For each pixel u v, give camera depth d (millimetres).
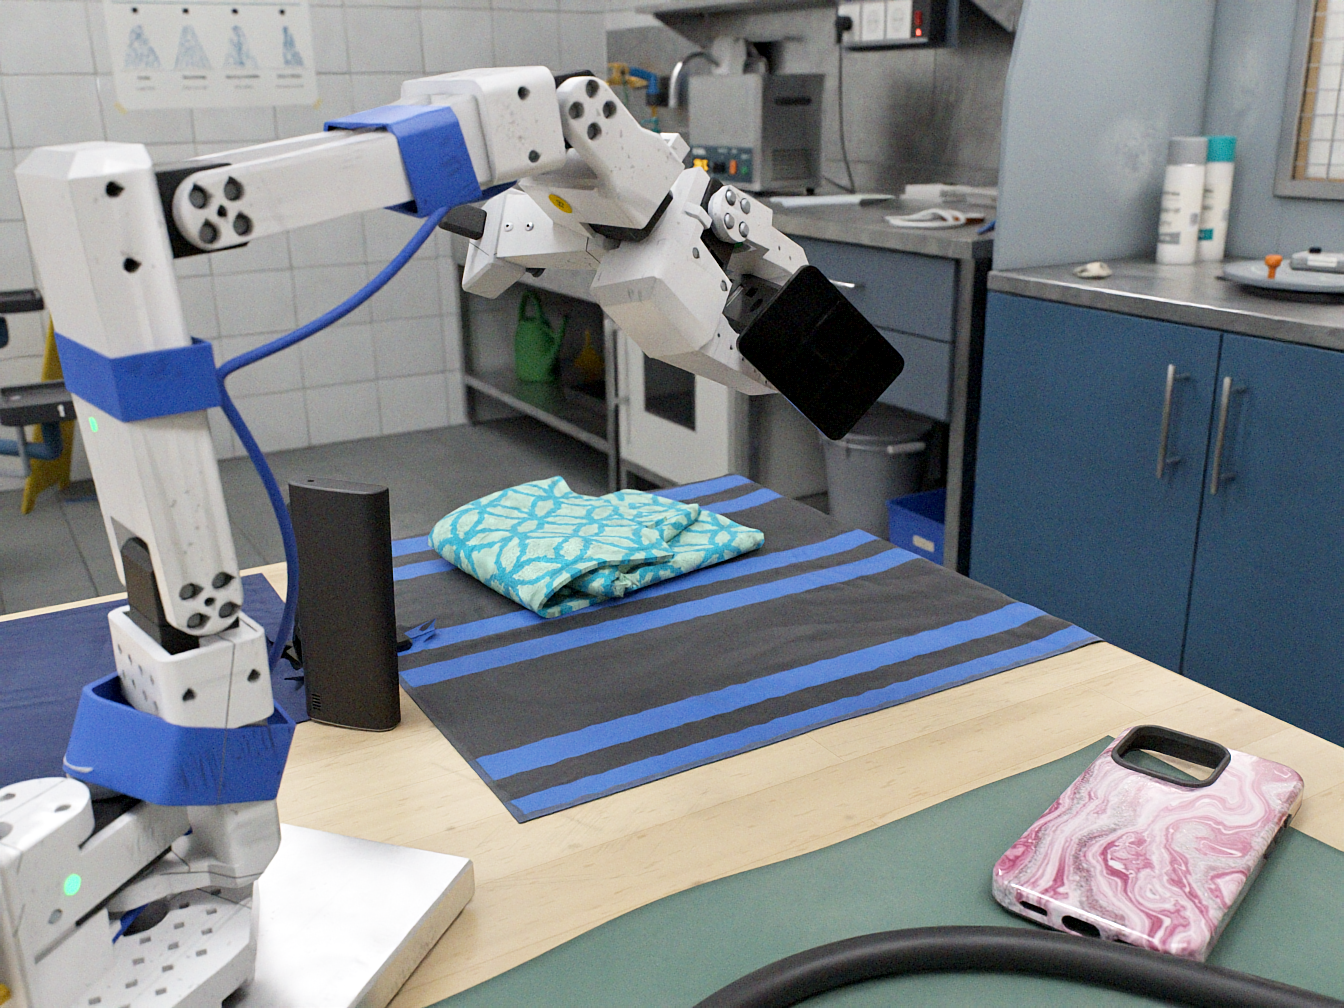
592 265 504
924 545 2609
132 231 343
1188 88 2274
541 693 638
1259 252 2262
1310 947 442
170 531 368
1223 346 1787
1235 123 2260
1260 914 460
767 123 3053
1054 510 2120
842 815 530
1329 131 2123
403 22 4124
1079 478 2060
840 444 2774
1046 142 2131
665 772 563
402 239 4310
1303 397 1695
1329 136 2125
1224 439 1767
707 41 3839
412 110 405
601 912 469
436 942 454
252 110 3958
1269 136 2208
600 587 734
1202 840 482
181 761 386
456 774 565
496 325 4571
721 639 698
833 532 859
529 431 4496
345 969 411
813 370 504
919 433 2766
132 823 389
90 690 392
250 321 4122
